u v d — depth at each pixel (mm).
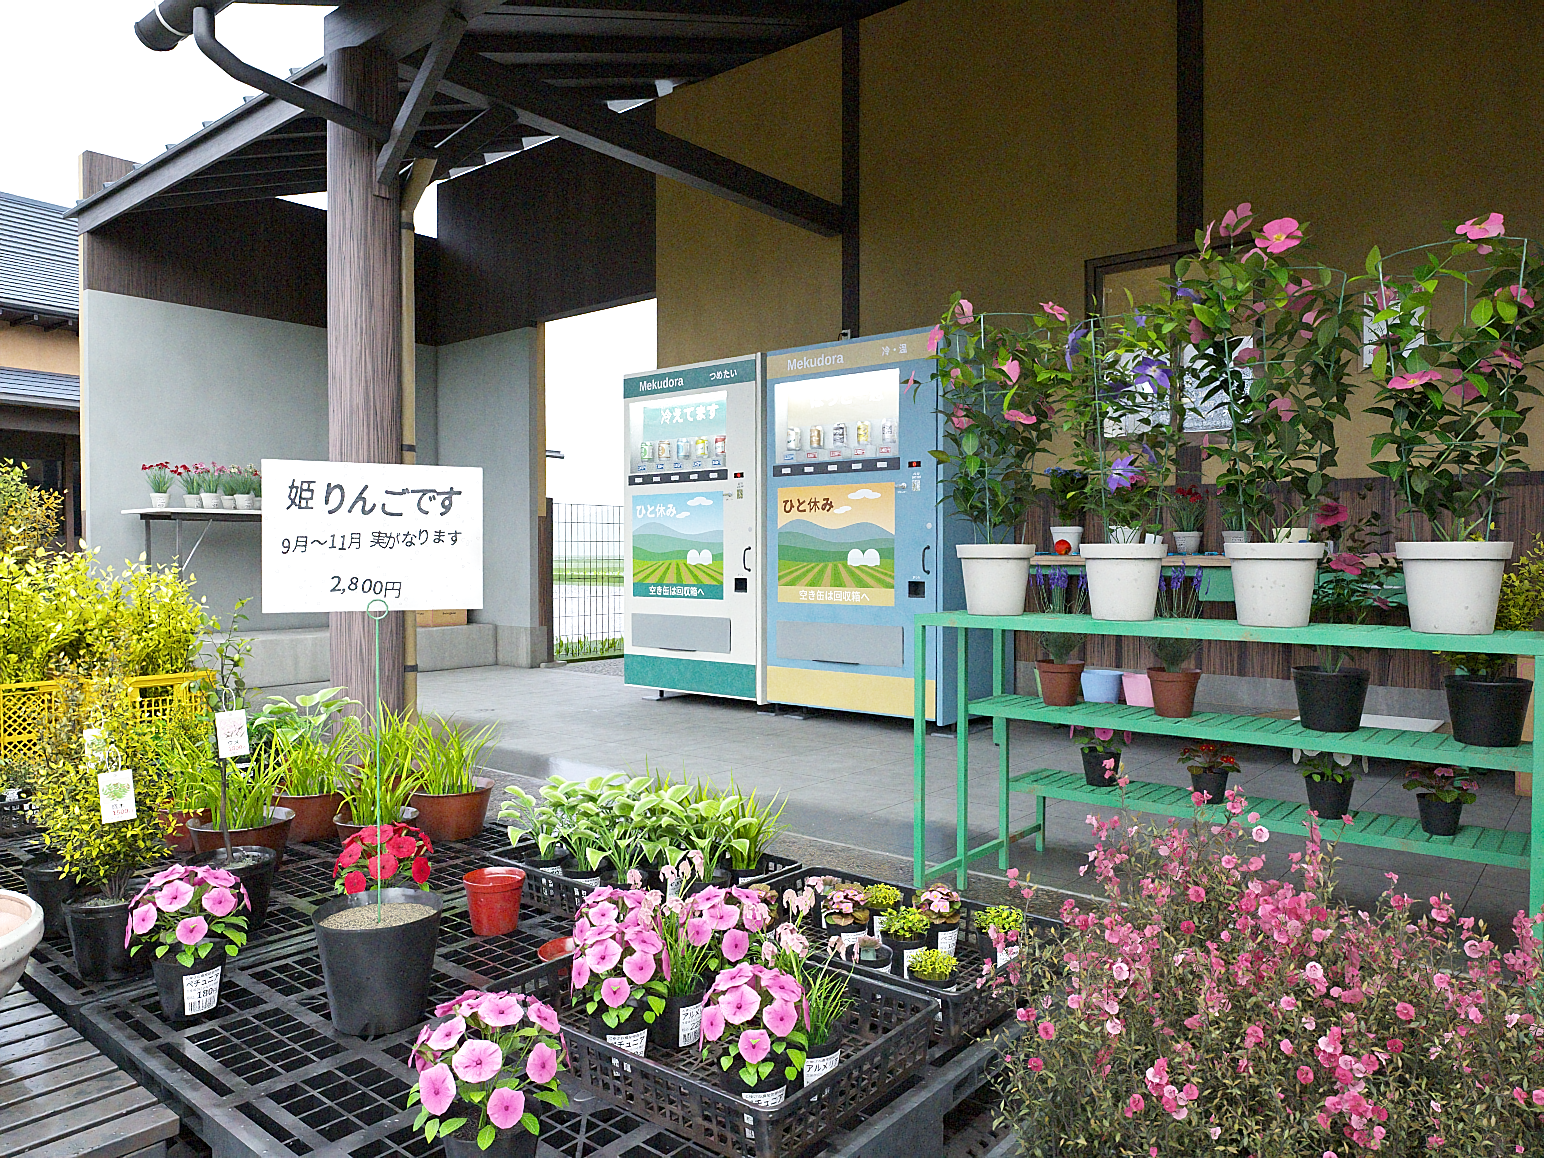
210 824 2257
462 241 8124
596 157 7137
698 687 5622
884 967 1589
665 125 6718
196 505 6713
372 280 3658
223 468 6609
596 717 5406
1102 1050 890
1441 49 4053
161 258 6801
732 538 5453
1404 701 4180
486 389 7961
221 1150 1247
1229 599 3970
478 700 6030
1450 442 1811
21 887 2142
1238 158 4537
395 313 3736
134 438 6698
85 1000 1591
